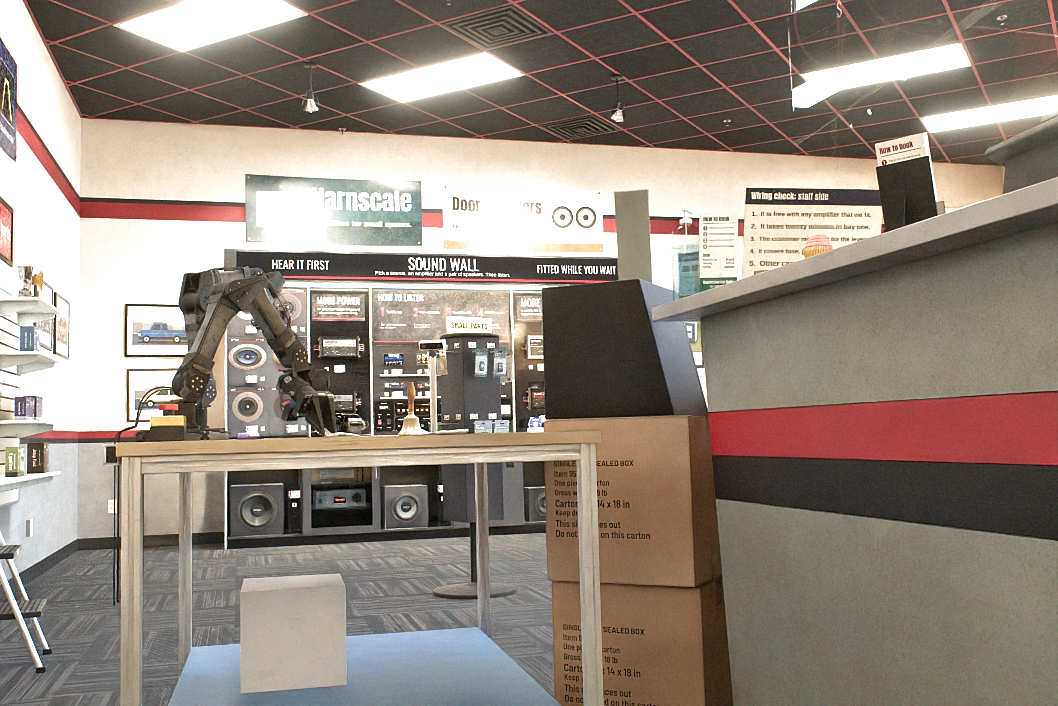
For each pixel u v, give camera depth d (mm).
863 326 2091
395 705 2525
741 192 10602
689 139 10131
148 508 8849
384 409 9146
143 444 2100
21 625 4030
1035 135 1602
